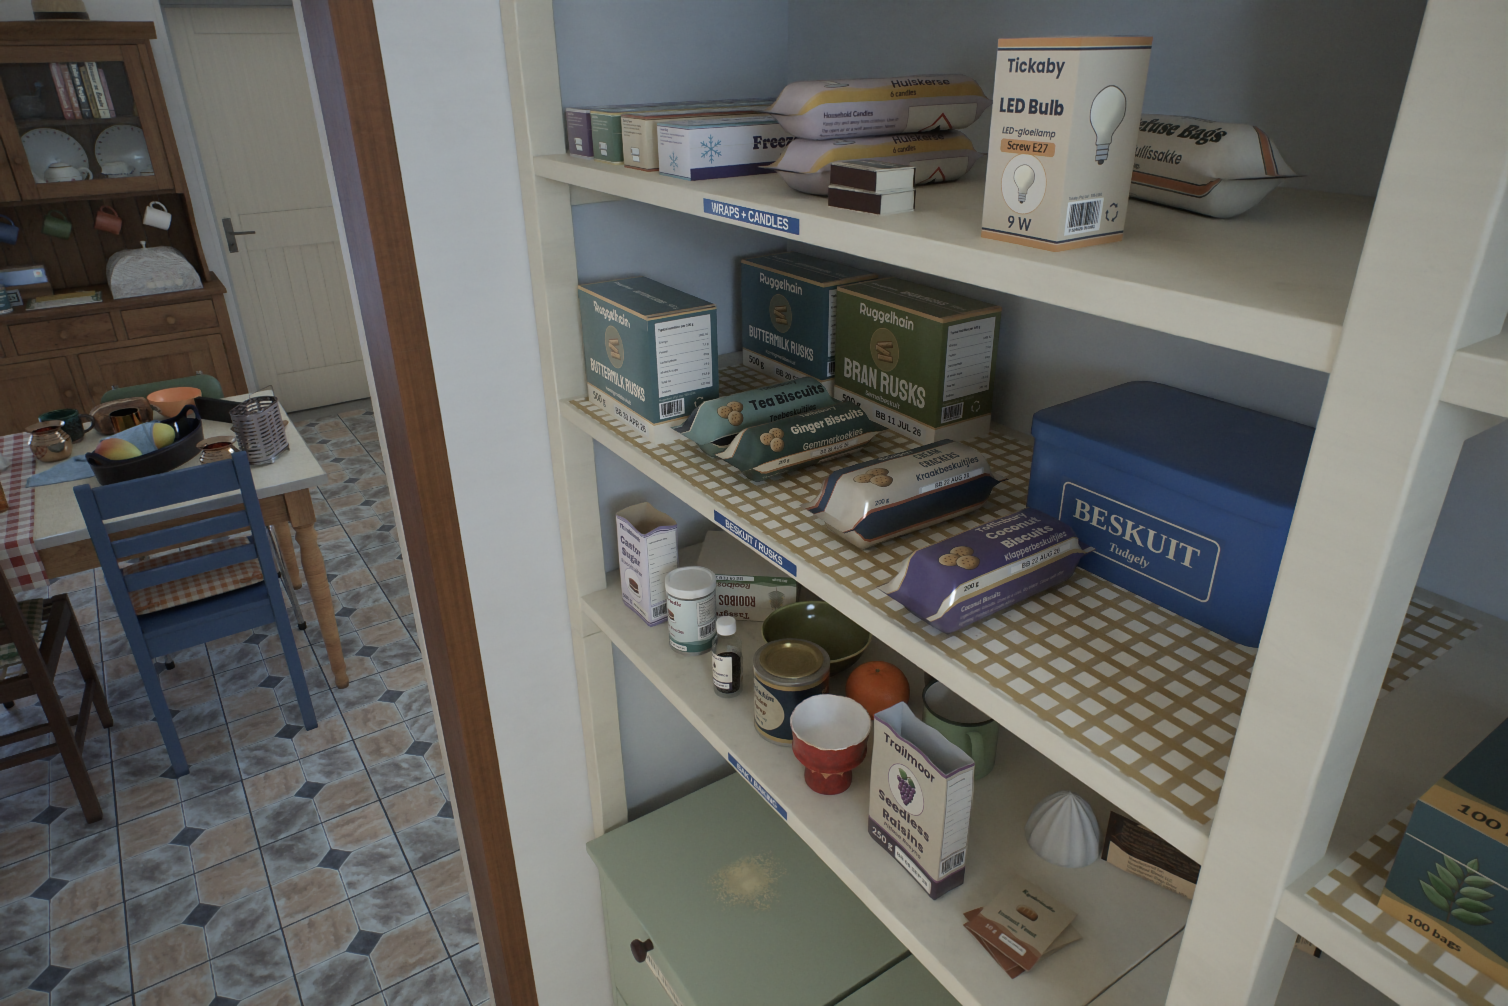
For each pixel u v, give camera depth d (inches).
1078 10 36.19
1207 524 28.02
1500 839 17.47
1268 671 19.01
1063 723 25.10
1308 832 19.68
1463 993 17.90
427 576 51.66
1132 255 21.89
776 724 41.66
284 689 118.98
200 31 176.43
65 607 104.42
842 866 36.07
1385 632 17.93
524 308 47.83
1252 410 32.66
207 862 93.77
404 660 124.28
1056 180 21.80
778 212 28.96
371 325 47.34
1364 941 18.97
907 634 29.01
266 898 89.70
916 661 28.89
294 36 185.22
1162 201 27.56
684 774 66.43
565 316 47.24
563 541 53.35
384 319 44.61
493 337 47.47
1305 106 30.43
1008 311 42.80
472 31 41.96
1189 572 28.93
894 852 36.05
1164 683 26.63
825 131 29.84
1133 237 23.86
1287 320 17.07
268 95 186.26
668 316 40.96
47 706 93.53
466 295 45.96
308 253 200.16
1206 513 27.96
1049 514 32.92
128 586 96.00
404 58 40.84
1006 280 22.22
